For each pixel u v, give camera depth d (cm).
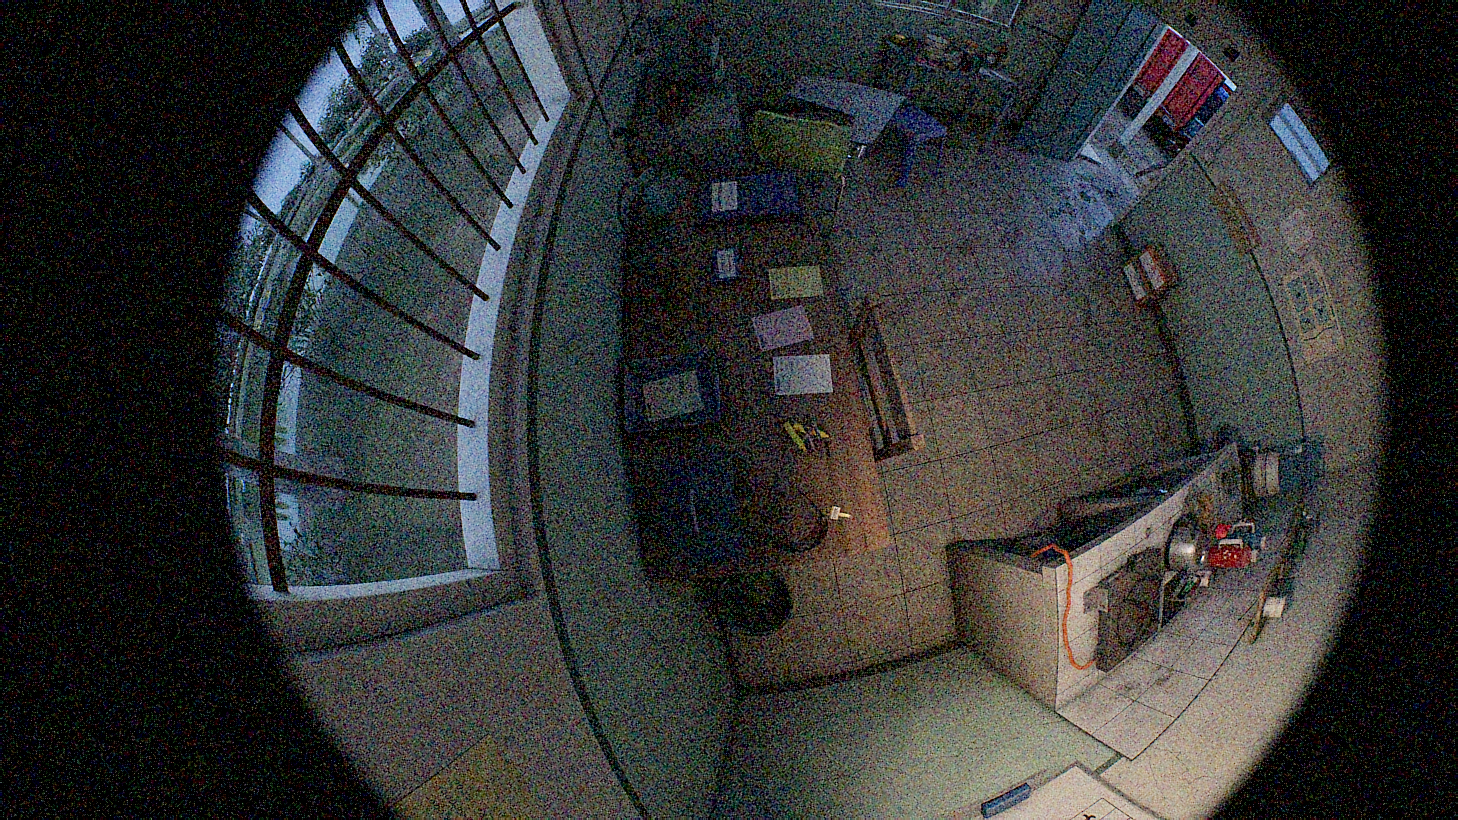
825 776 69.2
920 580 153.4
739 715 111.1
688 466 79.7
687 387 91.7
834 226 183.5
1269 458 80.7
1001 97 209.0
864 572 153.7
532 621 35.4
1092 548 80.7
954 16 139.0
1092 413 178.5
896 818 45.3
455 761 9.4
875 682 125.3
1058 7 102.3
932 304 188.2
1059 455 171.2
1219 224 112.6
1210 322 146.5
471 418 40.5
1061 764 42.8
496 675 23.8
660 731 55.1
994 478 166.7
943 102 221.7
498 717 20.0
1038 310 192.7
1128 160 269.5
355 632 8.4
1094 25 90.3
